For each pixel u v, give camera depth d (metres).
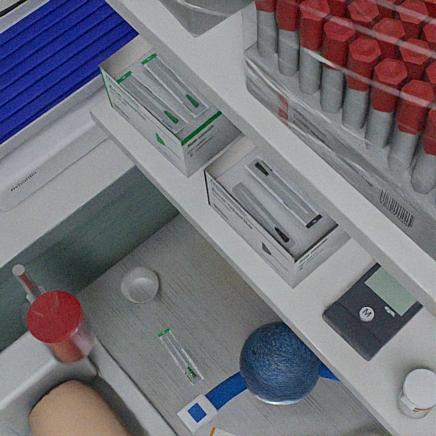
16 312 1.168
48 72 0.990
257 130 0.503
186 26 0.530
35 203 1.020
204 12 0.516
